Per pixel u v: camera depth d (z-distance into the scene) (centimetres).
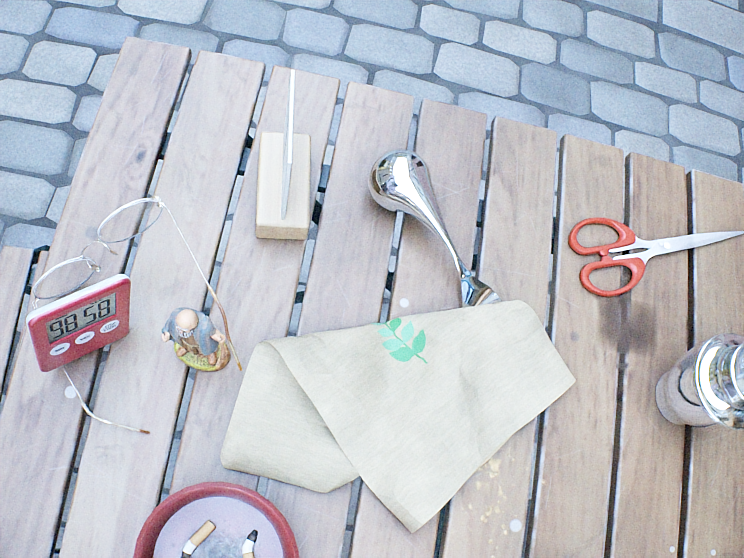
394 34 149.6
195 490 43.8
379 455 48.4
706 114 156.8
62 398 47.6
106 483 46.3
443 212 56.5
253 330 51.3
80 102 134.4
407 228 55.6
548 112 149.8
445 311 52.2
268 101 57.5
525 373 51.6
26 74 134.6
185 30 142.7
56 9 139.9
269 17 146.5
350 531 116.6
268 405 48.3
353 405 48.5
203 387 49.4
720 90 159.7
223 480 47.6
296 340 49.1
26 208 125.1
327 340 49.9
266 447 47.3
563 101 150.8
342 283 53.4
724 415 46.2
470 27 153.5
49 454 46.3
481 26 154.7
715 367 46.7
